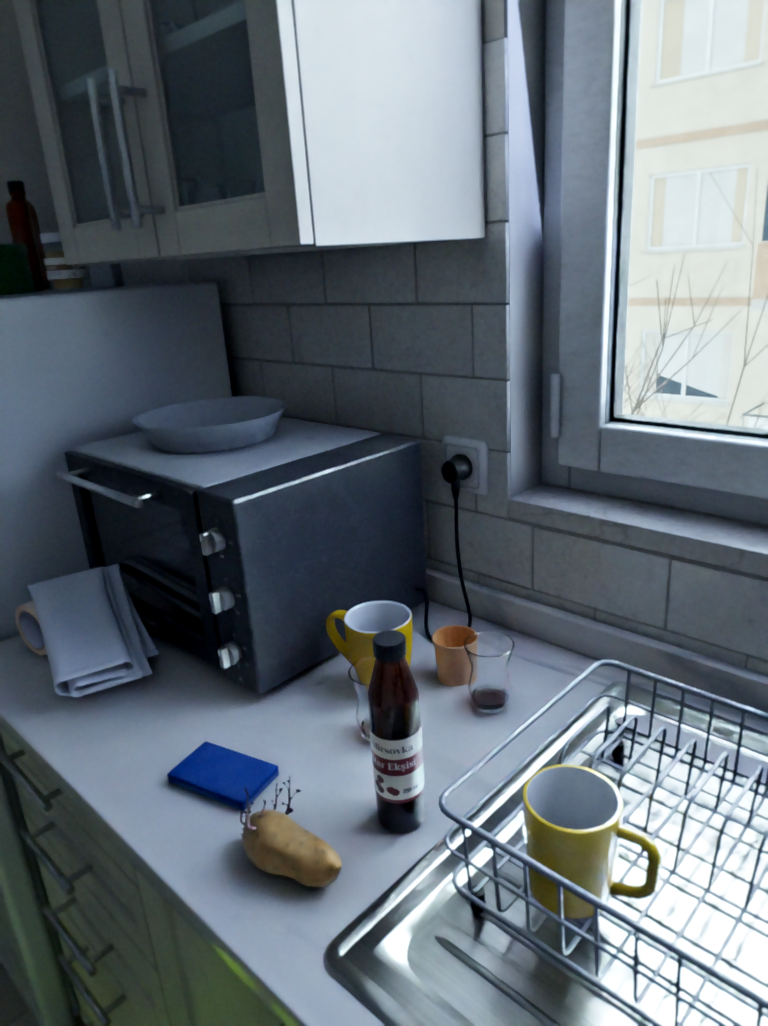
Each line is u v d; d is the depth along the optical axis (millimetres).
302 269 1222
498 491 1067
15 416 1127
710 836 701
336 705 937
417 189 848
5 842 1245
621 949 568
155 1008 1018
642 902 636
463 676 957
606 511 982
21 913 1292
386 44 774
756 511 901
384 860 693
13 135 1561
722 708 882
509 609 1086
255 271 1310
